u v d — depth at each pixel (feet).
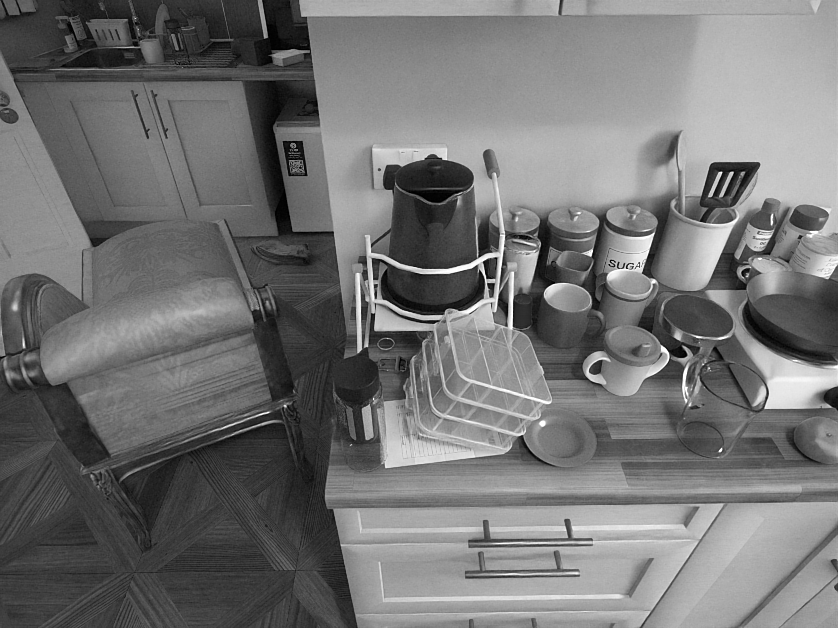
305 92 9.735
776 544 2.939
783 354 2.759
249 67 7.825
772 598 3.358
